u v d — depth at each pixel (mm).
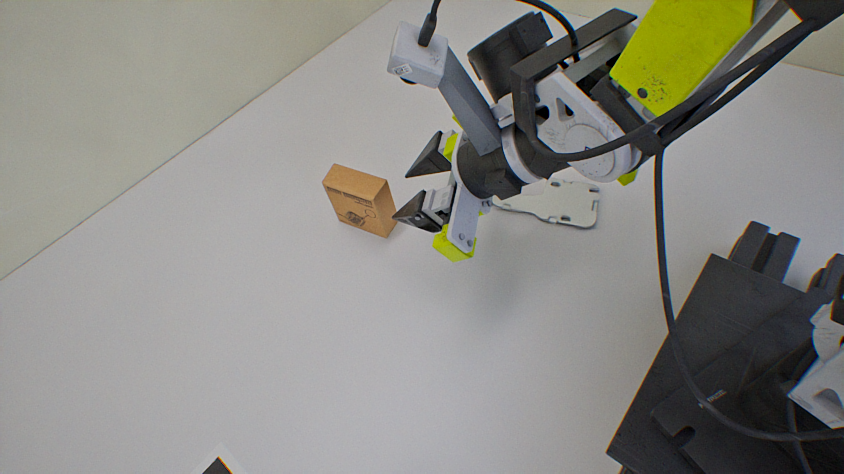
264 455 401
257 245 546
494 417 394
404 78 307
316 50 785
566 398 395
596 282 457
